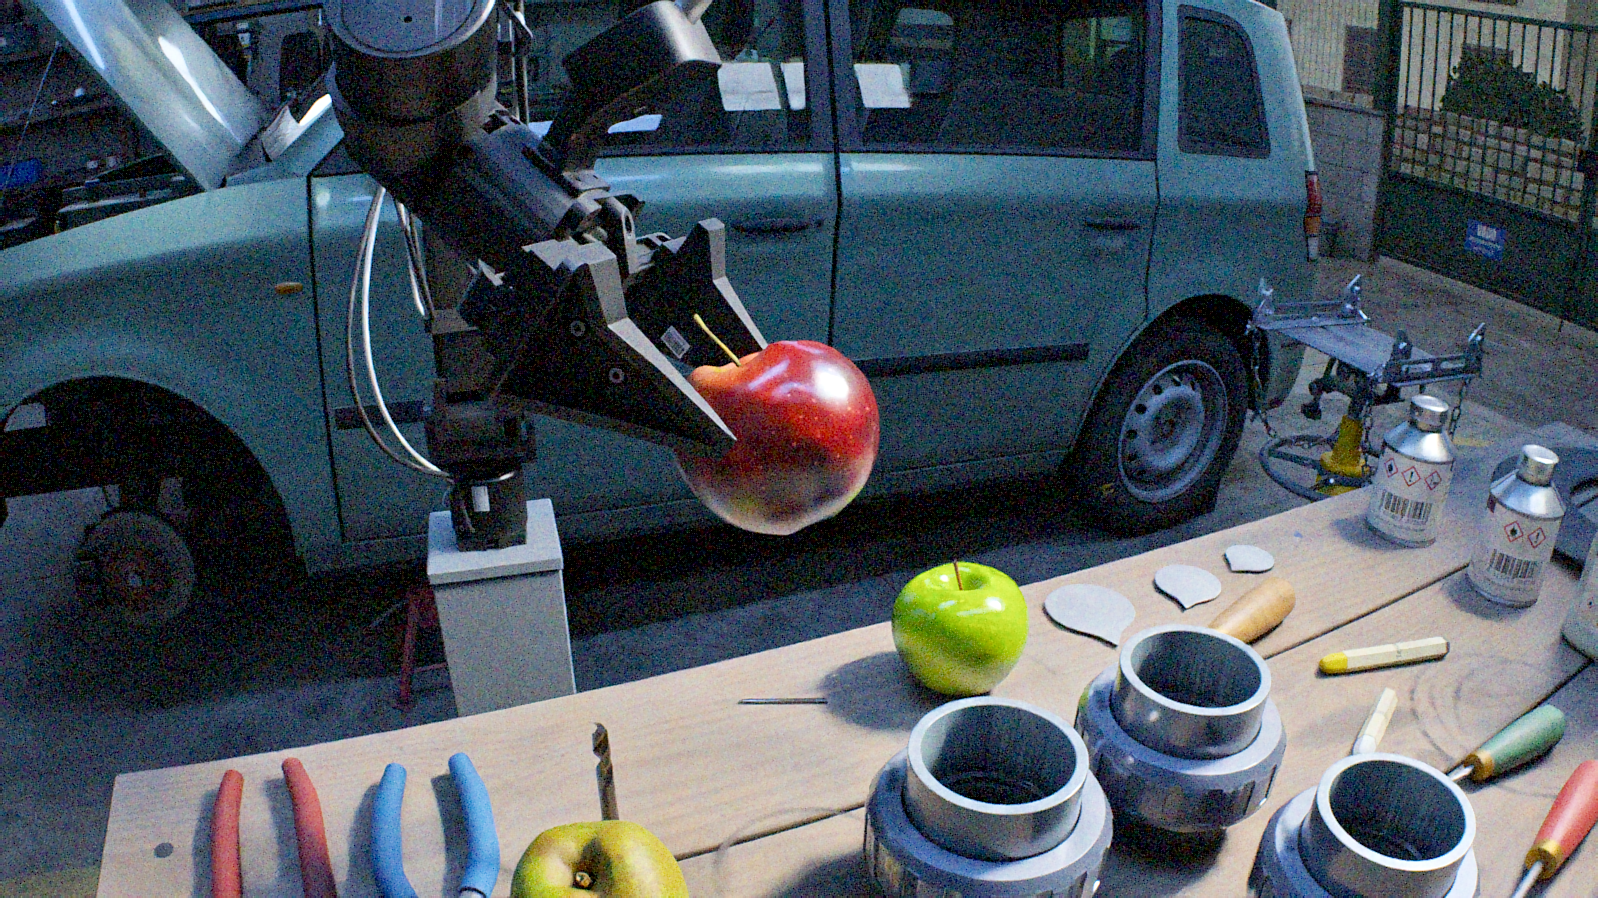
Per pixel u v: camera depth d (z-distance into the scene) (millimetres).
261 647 2061
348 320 556
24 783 1531
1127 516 2544
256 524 2600
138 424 1777
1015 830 364
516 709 549
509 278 315
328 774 485
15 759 1588
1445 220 5548
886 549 2553
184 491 1899
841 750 525
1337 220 6244
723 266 441
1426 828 364
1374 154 5914
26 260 1309
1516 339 4615
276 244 1480
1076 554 2530
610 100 345
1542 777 461
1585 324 4691
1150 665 481
